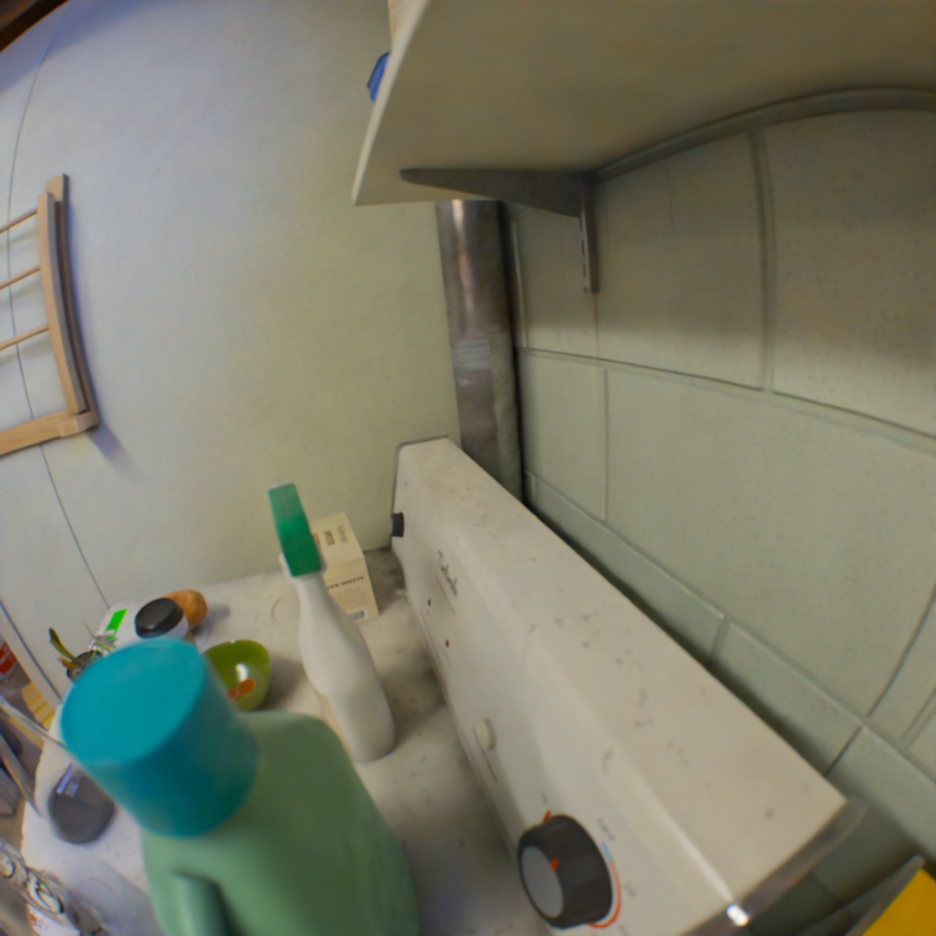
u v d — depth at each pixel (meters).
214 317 0.589
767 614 0.296
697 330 0.319
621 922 0.138
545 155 0.328
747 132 0.210
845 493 0.220
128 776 0.080
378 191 0.393
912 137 0.100
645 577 0.460
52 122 0.351
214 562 0.707
